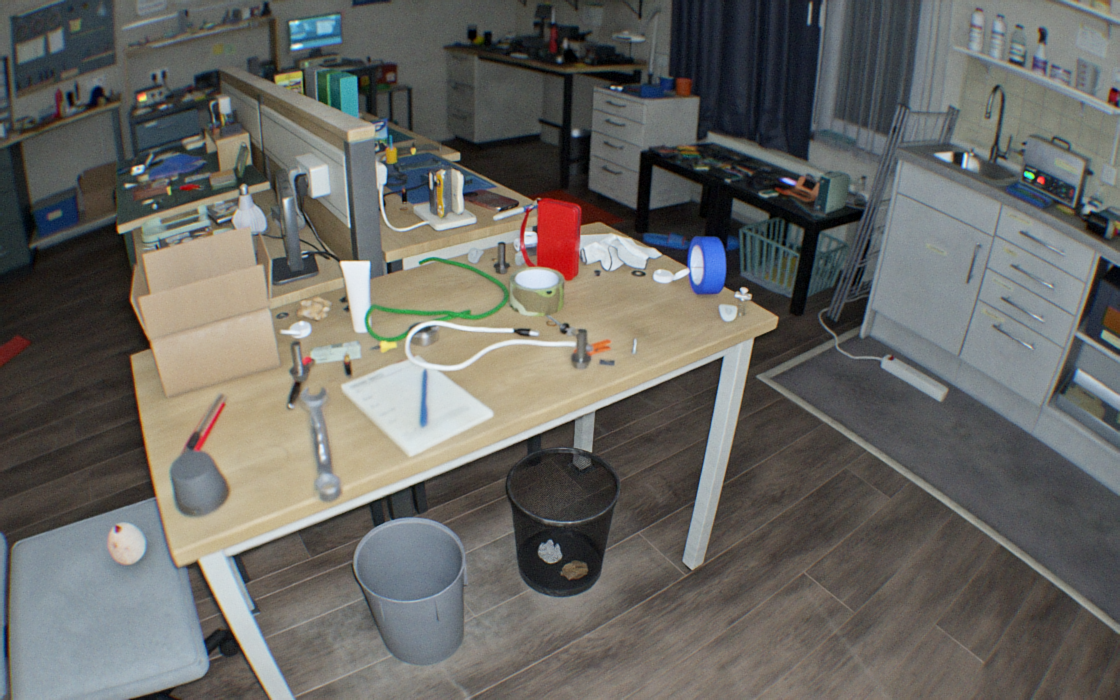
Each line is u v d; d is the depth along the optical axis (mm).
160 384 1070
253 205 1596
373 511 1775
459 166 1973
